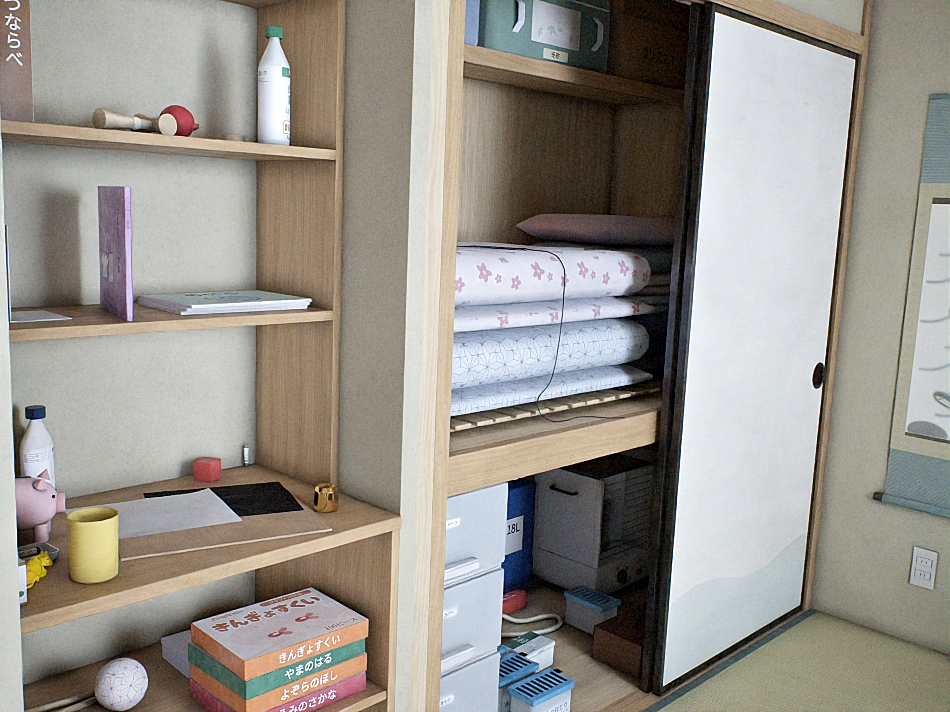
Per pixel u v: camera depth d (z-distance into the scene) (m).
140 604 2.011
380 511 1.863
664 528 2.656
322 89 1.873
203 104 1.953
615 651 2.847
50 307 1.768
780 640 3.094
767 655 2.984
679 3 3.364
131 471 1.954
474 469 2.107
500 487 2.354
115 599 1.432
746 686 2.780
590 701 2.657
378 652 1.901
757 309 2.795
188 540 1.651
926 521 3.058
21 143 1.710
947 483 2.996
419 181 1.759
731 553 2.896
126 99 1.836
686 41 3.401
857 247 3.140
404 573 1.877
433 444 1.884
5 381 0.879
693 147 2.488
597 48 3.055
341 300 1.920
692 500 2.679
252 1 1.942
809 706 2.681
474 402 2.267
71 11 1.740
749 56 2.560
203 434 2.062
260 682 1.707
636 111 3.703
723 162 2.541
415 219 1.765
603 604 3.073
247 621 1.838
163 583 1.486
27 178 1.726
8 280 1.536
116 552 1.486
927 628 3.085
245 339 2.105
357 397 1.910
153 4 1.848
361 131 1.829
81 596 1.415
